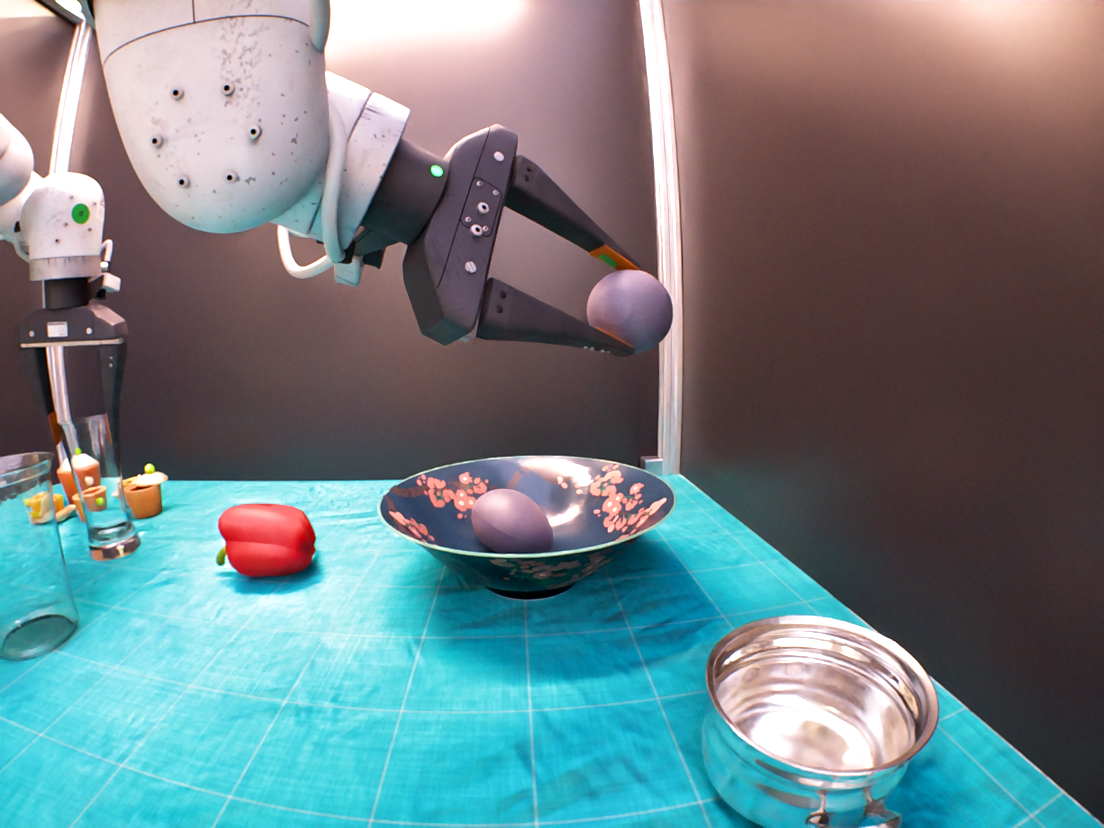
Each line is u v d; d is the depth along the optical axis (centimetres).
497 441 70.0
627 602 34.3
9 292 47.1
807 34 26.7
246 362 64.7
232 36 8.2
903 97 19.7
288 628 29.3
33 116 43.1
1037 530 14.6
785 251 37.4
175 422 65.2
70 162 53.3
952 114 16.5
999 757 13.1
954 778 13.1
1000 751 13.4
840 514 31.6
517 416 69.6
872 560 27.5
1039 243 13.5
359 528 49.8
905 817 12.2
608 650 28.3
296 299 63.7
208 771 15.5
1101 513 11.1
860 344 28.7
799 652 20.2
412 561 41.9
